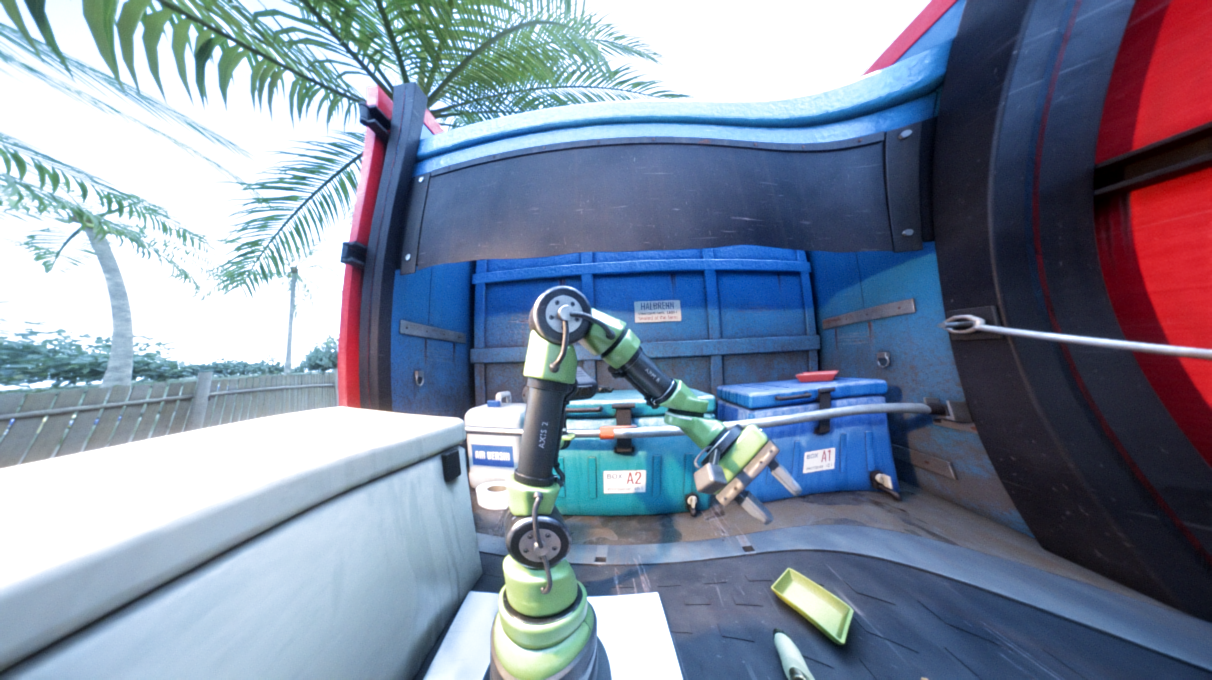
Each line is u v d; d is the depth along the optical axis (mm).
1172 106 702
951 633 480
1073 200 694
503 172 965
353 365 924
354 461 317
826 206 826
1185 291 671
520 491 320
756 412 919
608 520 921
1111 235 709
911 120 842
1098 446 654
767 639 418
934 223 778
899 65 835
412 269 978
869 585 519
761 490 890
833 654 414
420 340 1198
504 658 281
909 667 425
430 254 968
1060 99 717
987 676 444
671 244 876
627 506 947
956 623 494
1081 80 717
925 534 672
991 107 737
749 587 509
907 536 656
